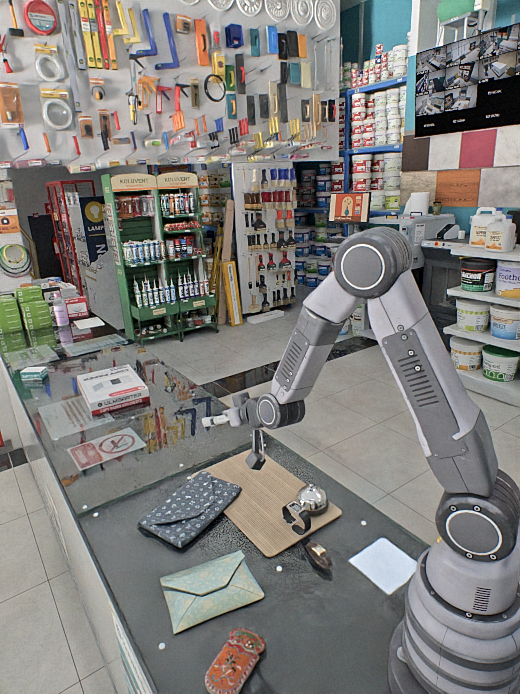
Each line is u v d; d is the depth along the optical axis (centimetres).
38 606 209.5
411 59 501.9
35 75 424.0
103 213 585.3
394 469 294.7
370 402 383.8
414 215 499.0
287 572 95.7
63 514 179.8
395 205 626.6
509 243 352.0
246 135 563.8
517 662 59.5
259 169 585.8
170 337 575.1
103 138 459.1
